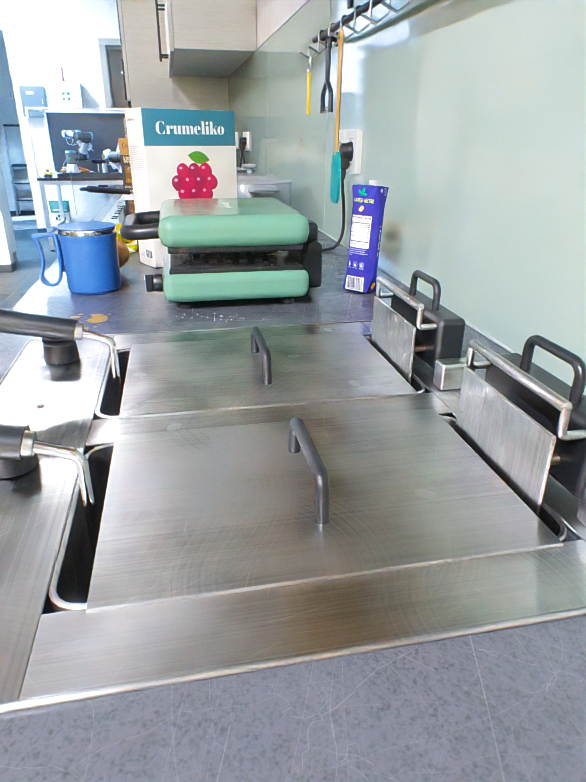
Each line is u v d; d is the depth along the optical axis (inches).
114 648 10.79
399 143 36.95
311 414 19.89
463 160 29.07
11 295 170.86
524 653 10.90
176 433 18.30
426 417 19.48
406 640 10.97
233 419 19.49
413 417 19.48
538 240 23.55
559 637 11.25
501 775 8.81
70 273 34.26
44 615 11.51
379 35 38.92
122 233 31.27
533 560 13.12
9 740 9.26
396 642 10.93
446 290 32.01
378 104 40.08
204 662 10.52
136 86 130.02
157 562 12.79
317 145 57.35
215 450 17.34
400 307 25.27
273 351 25.30
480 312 28.55
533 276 24.06
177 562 12.80
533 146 23.40
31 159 261.39
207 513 14.46
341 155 45.35
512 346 26.00
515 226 25.06
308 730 9.46
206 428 18.63
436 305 22.68
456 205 30.14
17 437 13.32
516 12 23.84
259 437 18.11
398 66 36.18
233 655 10.67
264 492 15.33
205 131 40.78
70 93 249.05
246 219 30.26
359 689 10.16
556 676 10.44
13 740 9.26
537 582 12.47
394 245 39.13
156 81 130.40
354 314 31.44
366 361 24.27
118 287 35.68
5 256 197.71
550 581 12.51
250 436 18.16
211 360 24.23
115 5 244.00
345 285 35.97
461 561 13.07
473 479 15.99
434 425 18.95
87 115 246.04
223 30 88.80
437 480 15.92
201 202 35.72
